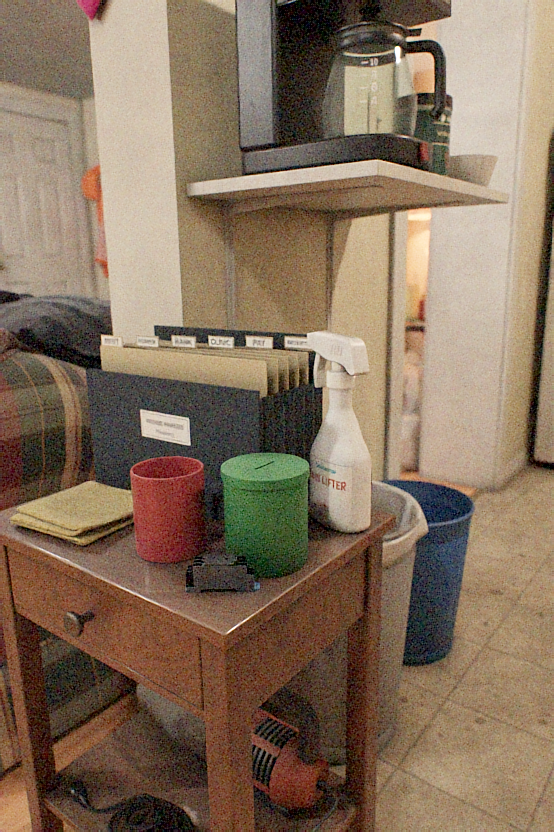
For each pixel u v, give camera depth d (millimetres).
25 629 833
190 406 775
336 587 730
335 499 734
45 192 4929
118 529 764
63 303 1290
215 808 625
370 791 880
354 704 845
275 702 841
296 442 790
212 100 991
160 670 638
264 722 891
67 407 1095
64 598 727
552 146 2507
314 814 859
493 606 1649
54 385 1083
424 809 1038
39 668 859
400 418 1667
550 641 1492
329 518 748
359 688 834
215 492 779
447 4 877
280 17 858
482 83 2188
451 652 1457
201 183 948
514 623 1569
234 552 647
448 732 1208
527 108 2157
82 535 726
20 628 826
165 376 825
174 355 807
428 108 970
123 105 987
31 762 874
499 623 1571
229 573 608
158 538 667
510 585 1754
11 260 4779
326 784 834
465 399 2462
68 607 726
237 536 638
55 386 1084
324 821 807
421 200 1093
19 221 4793
